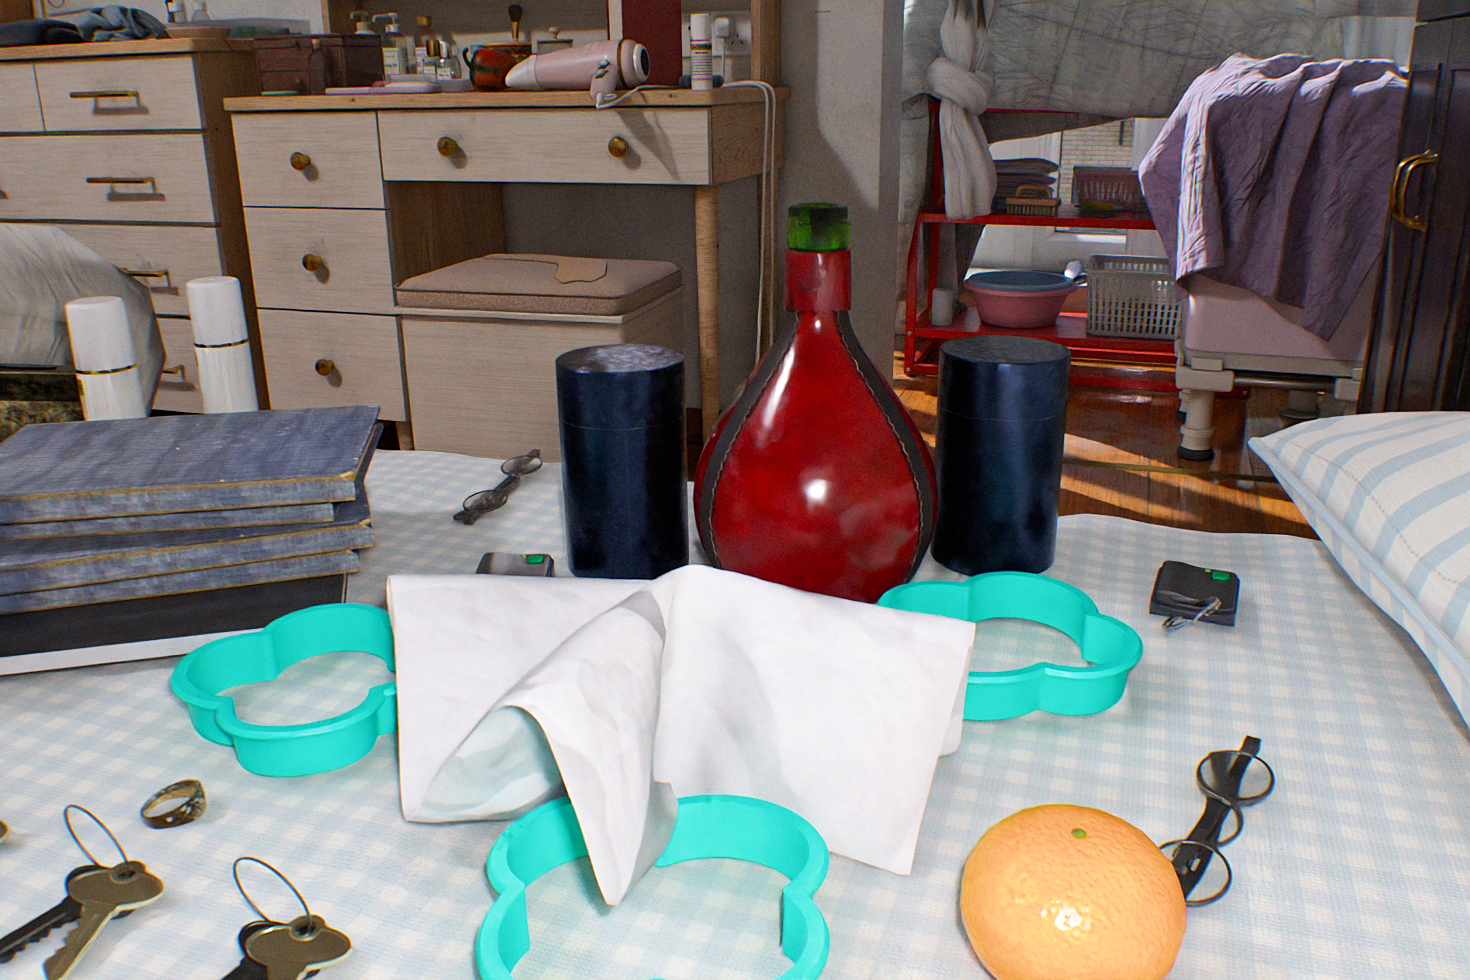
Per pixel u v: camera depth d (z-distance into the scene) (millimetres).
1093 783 426
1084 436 2652
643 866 332
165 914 364
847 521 521
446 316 2047
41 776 438
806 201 2384
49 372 748
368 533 573
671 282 2158
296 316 2344
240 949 341
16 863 383
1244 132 2227
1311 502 534
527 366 2034
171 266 2398
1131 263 3206
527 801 385
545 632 442
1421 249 1782
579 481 584
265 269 2333
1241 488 2311
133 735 465
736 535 536
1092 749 448
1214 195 2245
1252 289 2301
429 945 349
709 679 409
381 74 2357
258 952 335
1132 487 2325
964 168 2391
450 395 2094
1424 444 490
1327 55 2586
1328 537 525
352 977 335
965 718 466
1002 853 321
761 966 341
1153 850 320
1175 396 2970
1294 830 397
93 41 2318
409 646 425
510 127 2066
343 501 594
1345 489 508
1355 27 3138
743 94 2059
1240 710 475
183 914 364
